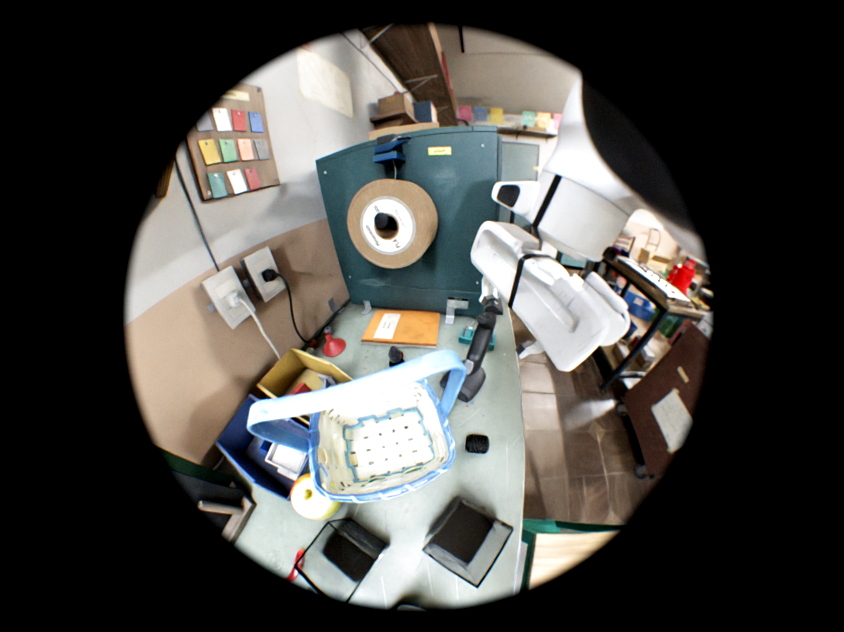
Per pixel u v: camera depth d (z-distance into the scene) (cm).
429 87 81.5
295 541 13.2
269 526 14.0
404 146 29.9
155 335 13.7
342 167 35.2
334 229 46.9
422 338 48.0
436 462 20.3
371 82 48.8
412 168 32.8
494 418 30.0
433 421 24.9
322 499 16.1
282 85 20.5
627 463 53.0
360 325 55.8
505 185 14.7
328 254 57.9
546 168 10.0
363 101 49.9
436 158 30.4
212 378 24.1
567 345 14.0
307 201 43.9
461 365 14.5
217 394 24.7
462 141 26.8
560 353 14.8
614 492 44.8
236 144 19.0
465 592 8.7
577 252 10.8
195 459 16.7
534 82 89.6
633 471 48.0
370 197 32.6
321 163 35.0
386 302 58.9
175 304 17.1
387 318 56.0
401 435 29.0
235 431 22.4
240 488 17.2
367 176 35.8
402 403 30.1
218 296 23.3
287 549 11.9
